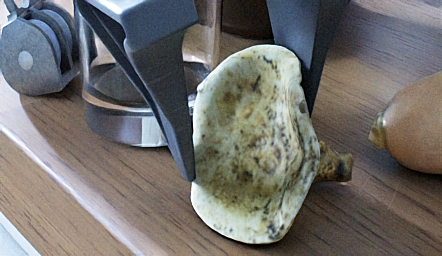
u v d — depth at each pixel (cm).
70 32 47.6
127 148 40.7
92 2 29.7
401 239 33.8
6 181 43.1
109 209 36.1
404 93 37.9
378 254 33.0
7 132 42.5
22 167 41.3
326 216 35.3
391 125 37.6
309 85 34.6
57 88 45.4
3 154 43.0
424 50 50.2
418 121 36.8
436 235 34.0
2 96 46.0
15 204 42.6
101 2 28.0
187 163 34.3
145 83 29.9
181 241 33.9
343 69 48.1
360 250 33.2
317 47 33.1
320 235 34.1
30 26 45.1
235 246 33.6
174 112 31.8
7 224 48.7
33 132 42.3
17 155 41.6
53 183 38.7
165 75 30.1
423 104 36.9
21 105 45.0
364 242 33.7
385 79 46.8
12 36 45.6
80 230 37.1
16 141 41.6
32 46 45.3
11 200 43.0
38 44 45.2
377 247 33.3
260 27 51.4
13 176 42.3
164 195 37.0
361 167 38.7
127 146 40.9
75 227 37.5
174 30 25.5
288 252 33.2
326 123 42.5
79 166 39.3
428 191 36.8
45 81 45.6
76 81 47.5
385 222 34.8
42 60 45.3
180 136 32.9
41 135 42.0
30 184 40.8
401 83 46.4
